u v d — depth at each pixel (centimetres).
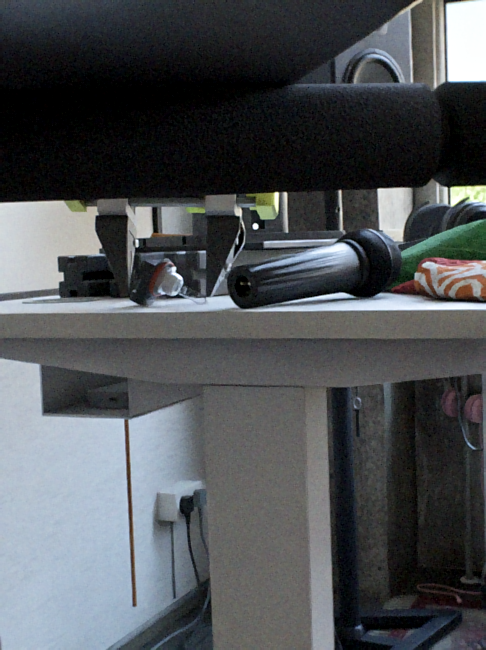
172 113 34.3
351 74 200.8
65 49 28.0
